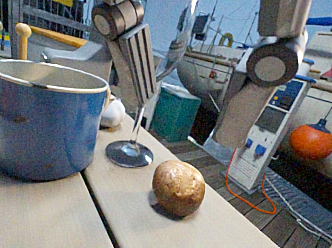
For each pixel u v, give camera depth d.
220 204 0.181
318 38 2.108
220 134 0.071
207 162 2.082
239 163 1.793
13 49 2.954
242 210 1.486
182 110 2.186
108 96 0.221
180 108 2.148
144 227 0.134
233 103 0.058
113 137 0.246
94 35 0.361
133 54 0.071
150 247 0.122
